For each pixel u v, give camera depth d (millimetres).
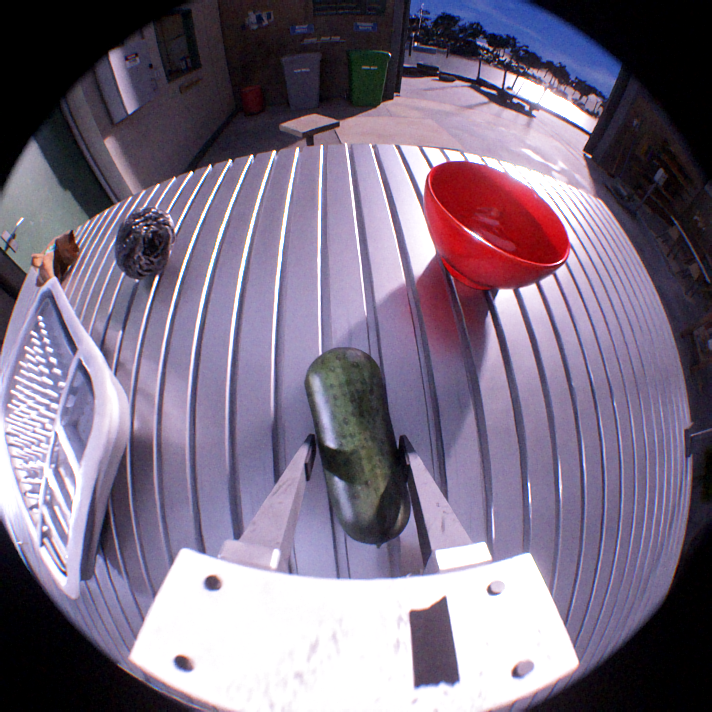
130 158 925
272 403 213
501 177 218
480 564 72
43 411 124
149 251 231
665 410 210
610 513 168
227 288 250
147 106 815
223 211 295
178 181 338
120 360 218
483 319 245
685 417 202
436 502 112
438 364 228
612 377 228
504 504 184
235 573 59
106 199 979
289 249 269
